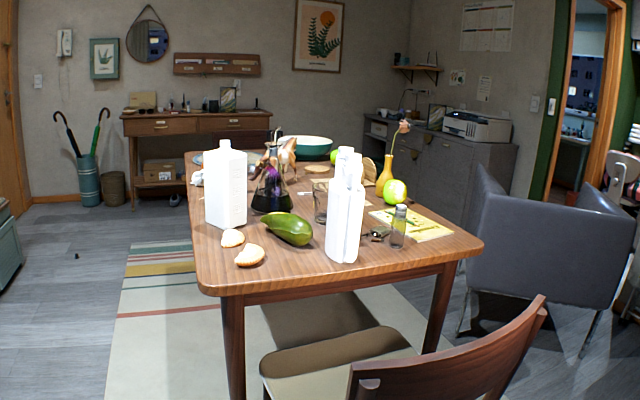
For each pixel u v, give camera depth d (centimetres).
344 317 176.6
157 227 262.9
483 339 45.0
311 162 160.2
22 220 249.9
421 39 349.1
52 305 159.0
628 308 169.2
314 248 81.0
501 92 261.7
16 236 181.2
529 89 236.1
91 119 285.9
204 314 170.3
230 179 83.0
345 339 93.5
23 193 263.3
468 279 152.0
